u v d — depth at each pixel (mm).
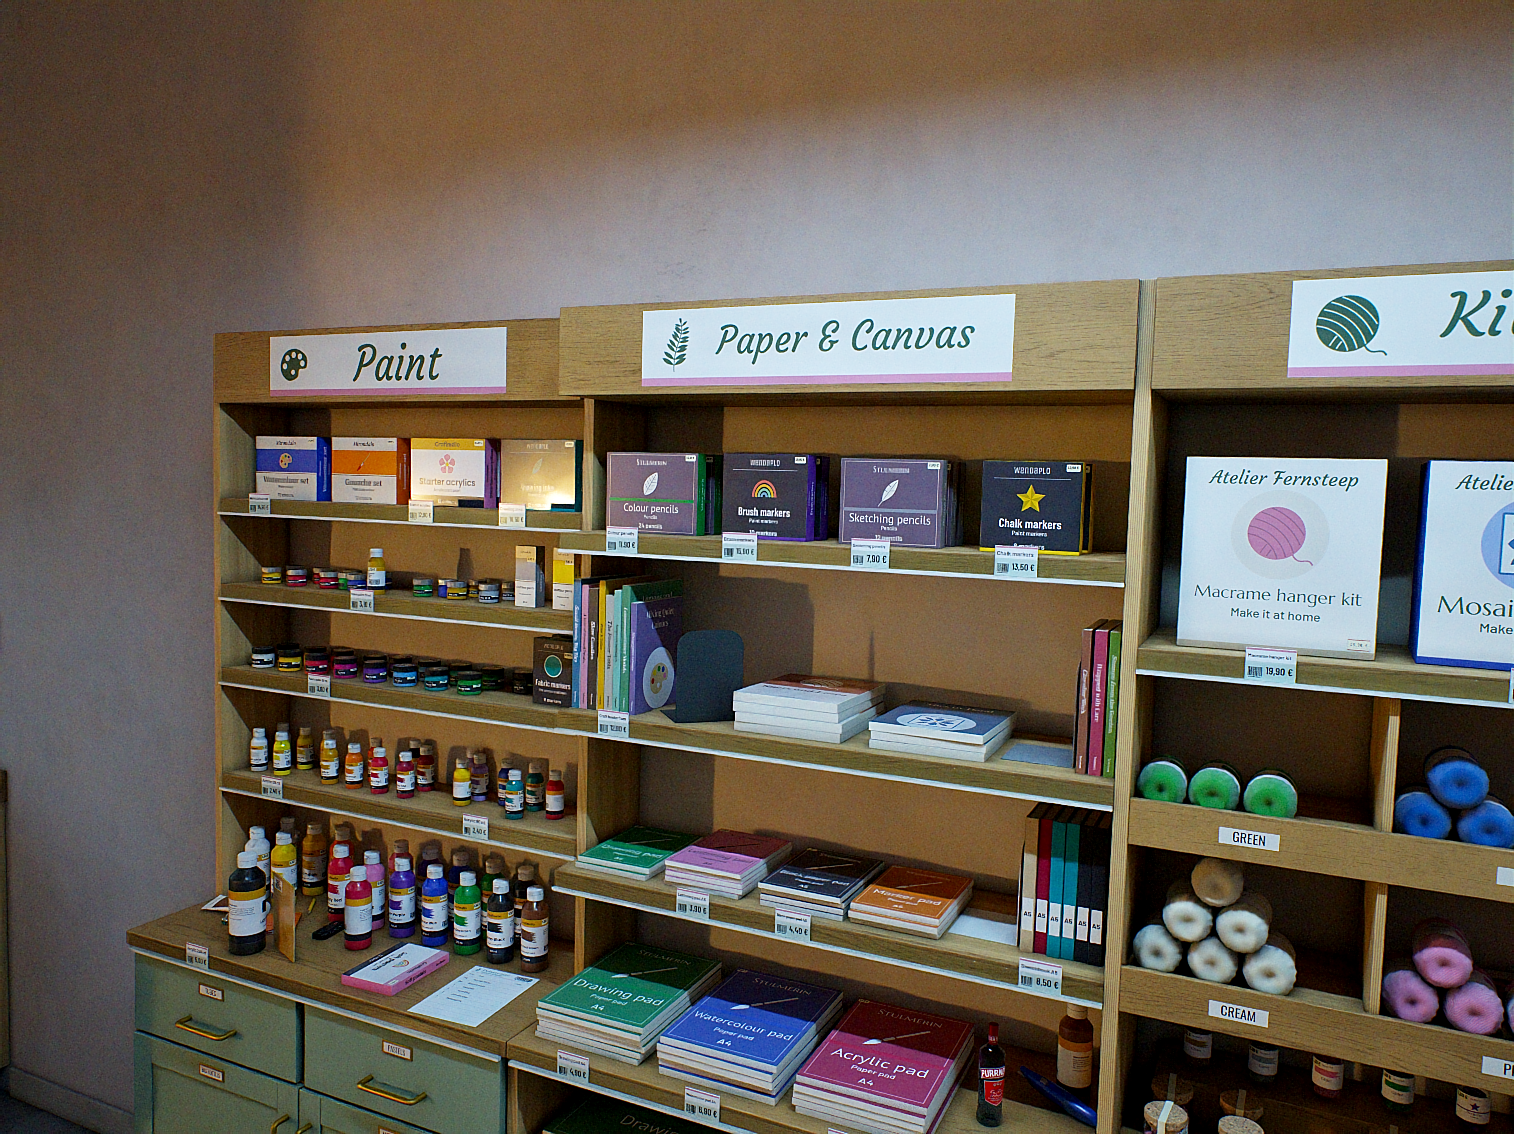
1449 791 1454
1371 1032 1469
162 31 2767
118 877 3008
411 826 2281
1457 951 1471
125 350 2886
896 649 2028
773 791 2149
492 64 2350
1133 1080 1867
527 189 2328
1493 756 1643
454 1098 1995
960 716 1842
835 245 2046
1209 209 1775
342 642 2606
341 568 2595
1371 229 1682
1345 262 1698
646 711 2014
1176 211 1796
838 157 2035
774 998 1986
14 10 3005
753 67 2097
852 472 1821
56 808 3107
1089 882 1671
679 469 1971
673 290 2194
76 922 3096
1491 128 1611
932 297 1656
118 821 2996
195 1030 2227
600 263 2262
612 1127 1978
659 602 2033
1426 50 1640
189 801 2872
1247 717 1783
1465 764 1452
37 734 3126
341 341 2287
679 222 2181
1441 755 1504
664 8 2170
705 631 1927
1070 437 1878
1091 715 1642
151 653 2905
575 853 2120
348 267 2549
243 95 2661
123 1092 3047
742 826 2182
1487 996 1465
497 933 2237
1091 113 1844
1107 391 1601
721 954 2217
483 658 2432
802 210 2070
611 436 2109
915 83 1967
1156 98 1800
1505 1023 1524
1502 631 1446
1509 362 1356
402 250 2479
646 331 1866
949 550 1728
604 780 2154
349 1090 2104
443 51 2402
